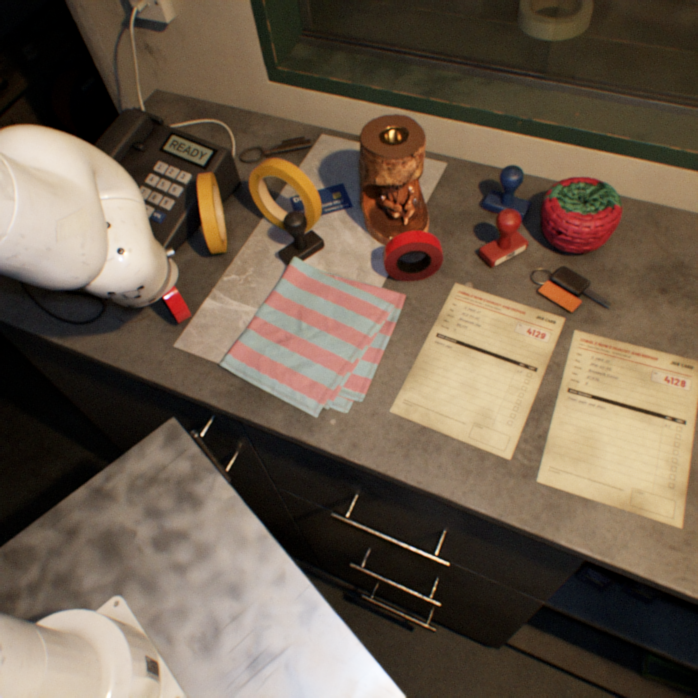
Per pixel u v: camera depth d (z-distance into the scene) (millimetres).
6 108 2230
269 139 1005
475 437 694
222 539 639
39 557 645
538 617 1375
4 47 2083
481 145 924
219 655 580
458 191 904
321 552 1317
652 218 844
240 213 919
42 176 419
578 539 625
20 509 1717
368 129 762
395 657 1436
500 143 906
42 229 405
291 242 854
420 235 765
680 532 620
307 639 580
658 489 645
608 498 644
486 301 793
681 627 966
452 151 956
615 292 784
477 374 737
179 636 592
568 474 662
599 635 1345
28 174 398
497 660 1414
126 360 794
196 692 564
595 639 1342
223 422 832
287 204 916
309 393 736
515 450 682
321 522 1077
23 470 1781
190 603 607
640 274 796
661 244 819
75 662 466
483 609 1089
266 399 745
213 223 798
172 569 627
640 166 840
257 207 923
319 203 825
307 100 998
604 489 650
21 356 2003
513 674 1397
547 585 804
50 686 429
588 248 790
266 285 836
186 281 857
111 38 1074
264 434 796
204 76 1053
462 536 789
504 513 646
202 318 815
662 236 826
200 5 936
